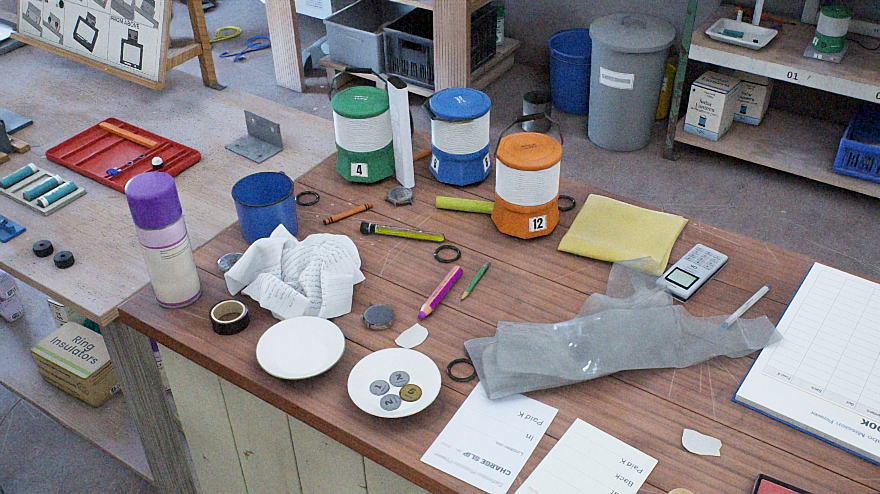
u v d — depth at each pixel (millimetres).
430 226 1273
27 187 1444
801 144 2997
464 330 1095
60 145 1534
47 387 2018
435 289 1140
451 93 1318
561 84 3337
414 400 990
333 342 1061
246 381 1042
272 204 1189
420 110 3453
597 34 2975
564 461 929
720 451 936
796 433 954
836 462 922
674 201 2916
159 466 1481
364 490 1079
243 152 1521
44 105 1681
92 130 1581
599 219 1265
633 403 993
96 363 1937
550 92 3550
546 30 3598
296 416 1017
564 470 920
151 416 1404
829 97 3082
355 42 3426
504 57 3591
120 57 1637
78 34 1688
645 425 967
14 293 2173
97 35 1660
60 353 1965
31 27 1761
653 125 3177
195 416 1257
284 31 3454
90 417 1942
